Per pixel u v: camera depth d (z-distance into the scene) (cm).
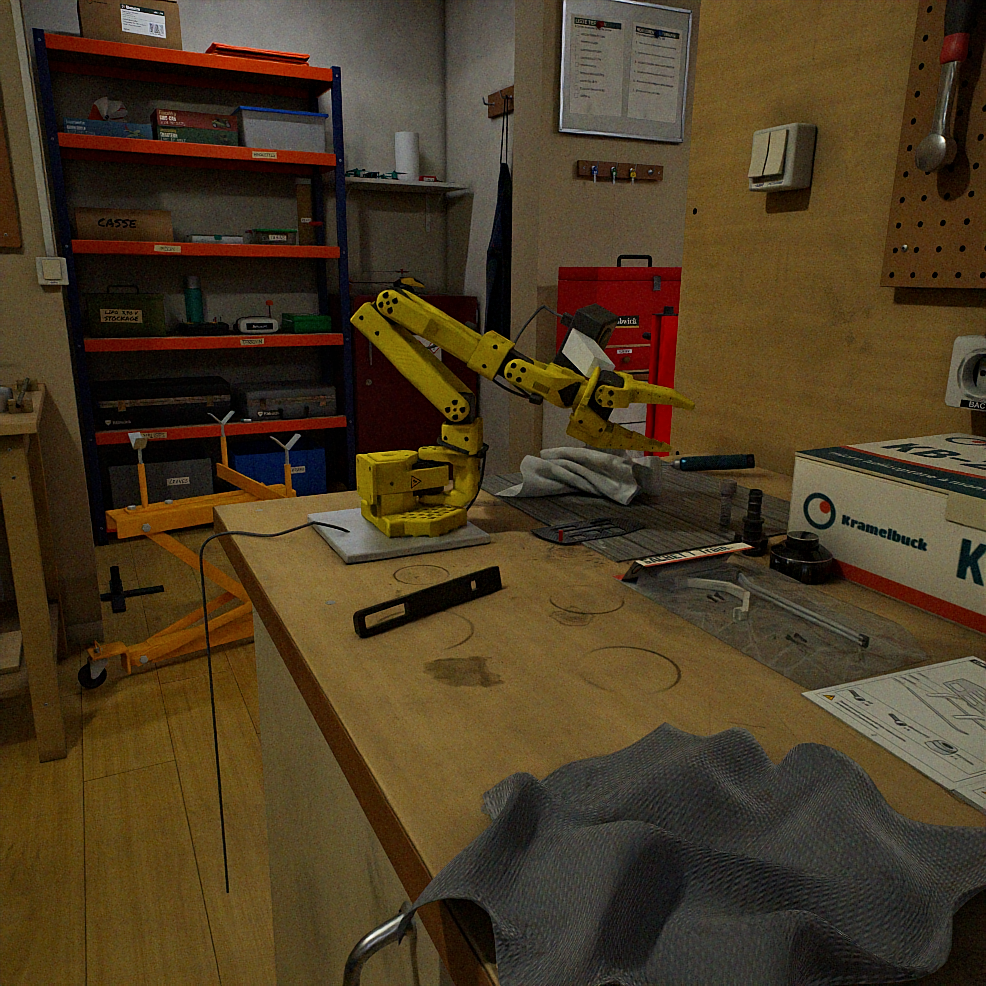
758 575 72.1
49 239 223.7
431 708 49.8
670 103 296.0
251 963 138.0
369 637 59.3
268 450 397.4
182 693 224.3
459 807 40.7
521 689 52.1
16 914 148.6
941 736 47.2
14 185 218.6
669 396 76.4
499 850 34.7
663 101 294.6
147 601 285.7
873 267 94.6
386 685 52.5
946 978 31.4
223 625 245.8
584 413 77.3
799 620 62.9
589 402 77.5
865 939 31.8
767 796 40.5
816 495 72.8
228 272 377.4
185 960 138.7
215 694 223.8
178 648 237.4
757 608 65.0
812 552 69.8
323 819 70.7
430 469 81.0
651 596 67.2
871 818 37.5
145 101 347.9
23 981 134.9
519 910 33.2
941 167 81.1
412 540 77.7
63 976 135.8
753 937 29.3
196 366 380.9
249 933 144.1
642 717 49.0
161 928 145.3
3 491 176.2
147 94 347.7
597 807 36.7
